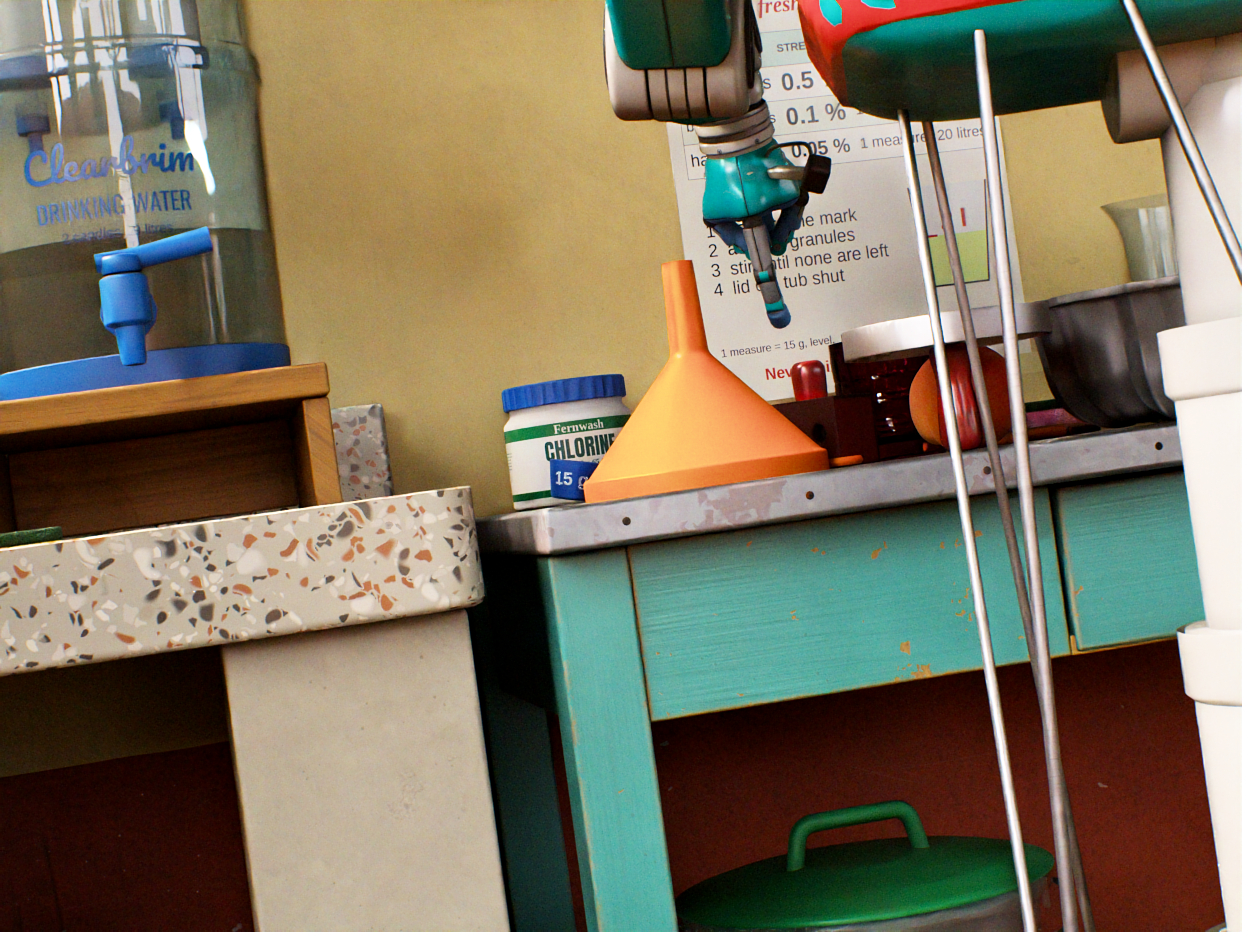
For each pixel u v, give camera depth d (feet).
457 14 6.249
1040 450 4.634
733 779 6.306
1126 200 6.613
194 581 4.290
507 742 5.940
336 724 4.460
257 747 4.428
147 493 5.579
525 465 5.852
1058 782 3.216
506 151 6.259
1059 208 6.571
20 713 5.939
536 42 6.289
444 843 4.491
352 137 6.177
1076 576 4.762
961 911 5.099
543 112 6.284
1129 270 6.605
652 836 4.557
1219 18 3.289
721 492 4.499
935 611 4.712
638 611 4.589
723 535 4.630
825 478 4.542
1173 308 4.946
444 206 6.218
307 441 4.990
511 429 5.888
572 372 6.268
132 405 4.875
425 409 6.183
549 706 5.104
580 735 4.537
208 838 6.019
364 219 6.173
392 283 6.181
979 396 3.964
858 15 3.276
